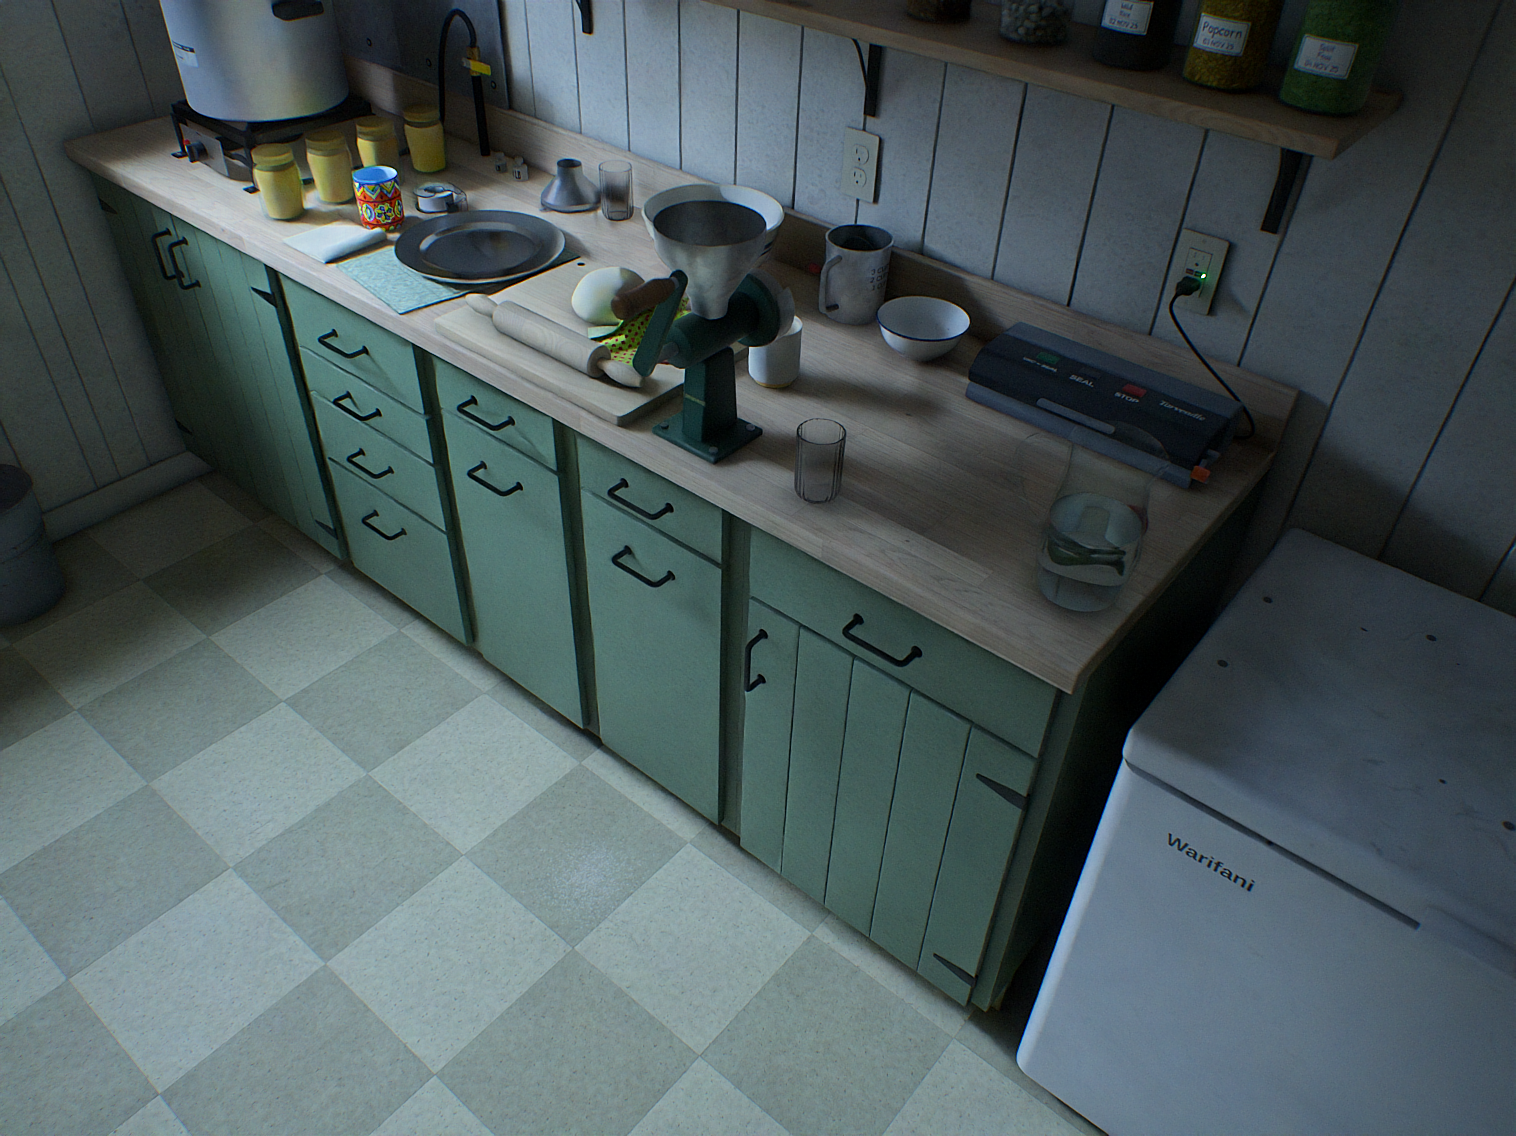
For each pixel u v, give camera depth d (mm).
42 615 2654
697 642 1844
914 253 1939
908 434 1685
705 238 1539
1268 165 1514
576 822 2245
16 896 2078
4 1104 1791
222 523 2940
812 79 1913
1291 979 1358
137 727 2399
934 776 1612
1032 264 1813
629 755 2194
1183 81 1381
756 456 1628
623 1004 1953
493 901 2101
